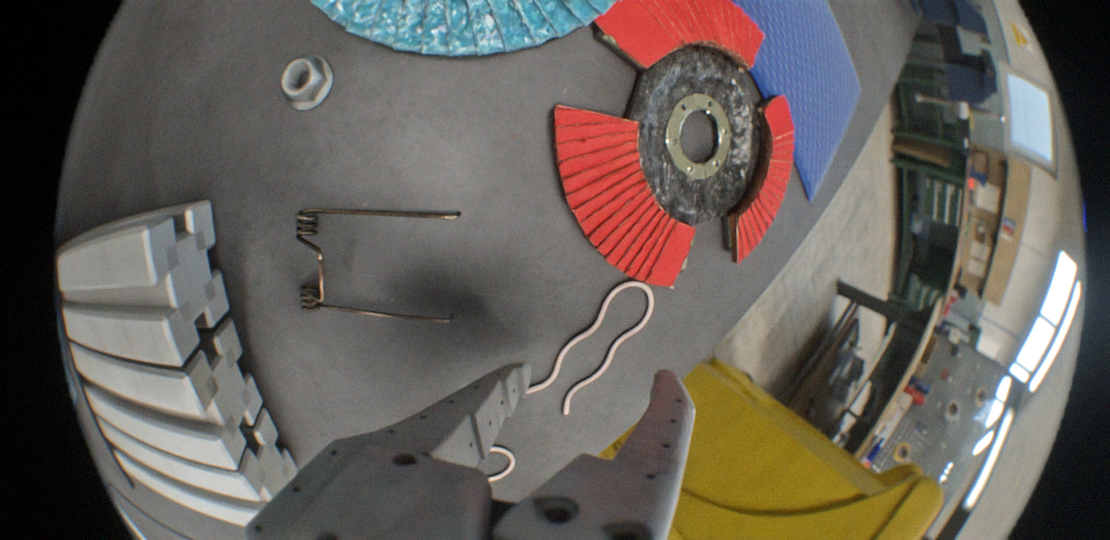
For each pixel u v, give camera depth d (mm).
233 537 91
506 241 115
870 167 1917
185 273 53
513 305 123
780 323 1852
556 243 122
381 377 111
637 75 114
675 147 125
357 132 86
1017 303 1178
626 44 100
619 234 121
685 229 130
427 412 78
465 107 96
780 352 1980
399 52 83
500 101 100
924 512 293
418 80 88
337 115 81
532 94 103
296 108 73
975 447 597
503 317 123
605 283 136
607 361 146
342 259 95
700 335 170
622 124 105
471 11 77
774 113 132
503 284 119
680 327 161
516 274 120
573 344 136
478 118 99
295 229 86
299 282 90
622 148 108
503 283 119
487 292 118
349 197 91
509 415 101
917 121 1810
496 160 105
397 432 67
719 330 175
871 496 463
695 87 120
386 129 89
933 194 1745
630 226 121
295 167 80
